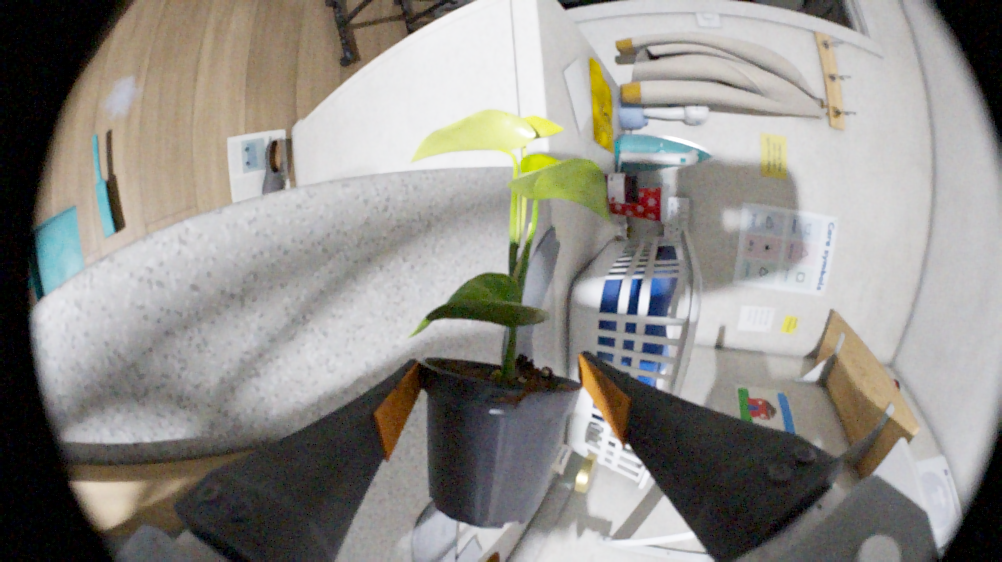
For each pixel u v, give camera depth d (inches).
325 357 4.75
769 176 26.35
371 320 5.78
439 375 3.05
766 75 16.37
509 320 3.79
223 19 9.36
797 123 21.37
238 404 2.97
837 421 17.50
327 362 4.79
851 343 18.91
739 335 35.28
